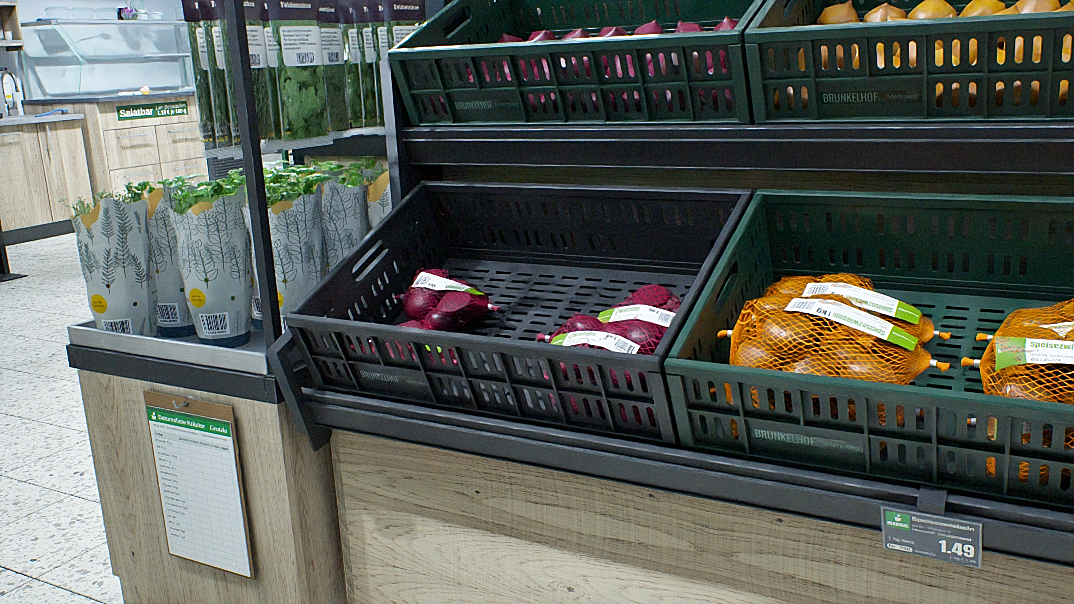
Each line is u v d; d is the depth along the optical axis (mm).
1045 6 1386
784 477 1144
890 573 1179
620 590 1383
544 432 1298
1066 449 1041
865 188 1421
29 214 6188
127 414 1732
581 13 1836
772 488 1159
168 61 7810
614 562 1376
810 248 1482
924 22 1193
